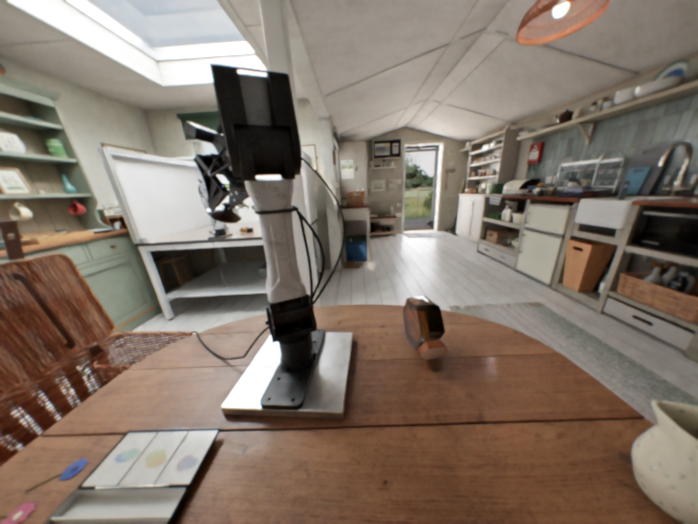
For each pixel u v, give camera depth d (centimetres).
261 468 28.7
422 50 181.8
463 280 259.3
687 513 21.3
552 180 258.9
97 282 171.4
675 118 173.2
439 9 139.3
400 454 29.3
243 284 223.5
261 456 30.0
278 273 35.5
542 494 24.8
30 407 56.8
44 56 156.7
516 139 330.5
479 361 43.9
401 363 44.5
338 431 32.5
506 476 26.5
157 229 205.5
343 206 317.1
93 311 71.6
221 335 57.0
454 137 462.6
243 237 182.3
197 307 231.8
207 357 49.3
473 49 207.5
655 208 146.1
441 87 284.4
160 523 24.2
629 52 173.7
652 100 172.7
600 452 28.3
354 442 31.0
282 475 27.8
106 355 72.7
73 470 29.5
